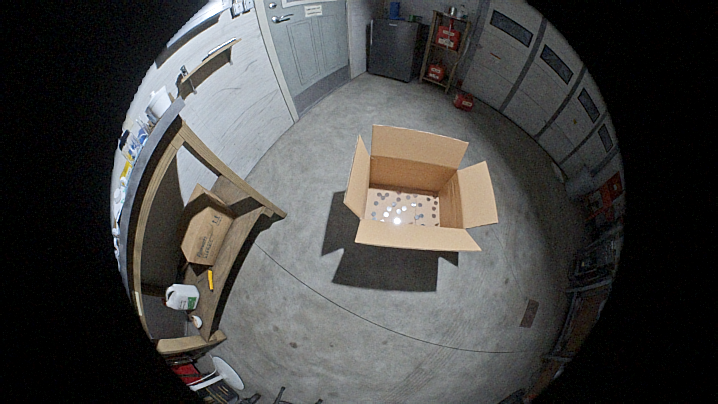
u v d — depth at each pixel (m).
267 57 0.605
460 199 0.694
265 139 1.066
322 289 0.781
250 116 0.815
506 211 0.961
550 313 0.531
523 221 0.927
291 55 0.753
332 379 0.535
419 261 0.846
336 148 1.136
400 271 0.826
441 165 0.740
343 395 0.470
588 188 0.576
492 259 0.830
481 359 0.531
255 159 1.069
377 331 0.692
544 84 0.635
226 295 0.697
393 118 1.278
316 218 0.935
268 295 0.742
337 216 0.942
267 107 0.906
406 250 0.870
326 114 1.300
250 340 0.589
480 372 0.470
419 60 1.405
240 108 0.701
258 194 0.637
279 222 0.920
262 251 0.845
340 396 0.463
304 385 0.484
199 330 0.356
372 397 0.466
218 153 0.713
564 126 0.763
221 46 0.230
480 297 0.739
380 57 1.349
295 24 0.533
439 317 0.712
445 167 0.746
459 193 0.709
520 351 0.455
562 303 0.517
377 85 1.528
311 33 0.709
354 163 0.569
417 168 0.797
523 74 0.791
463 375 0.491
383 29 0.976
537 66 0.521
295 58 0.804
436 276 0.810
